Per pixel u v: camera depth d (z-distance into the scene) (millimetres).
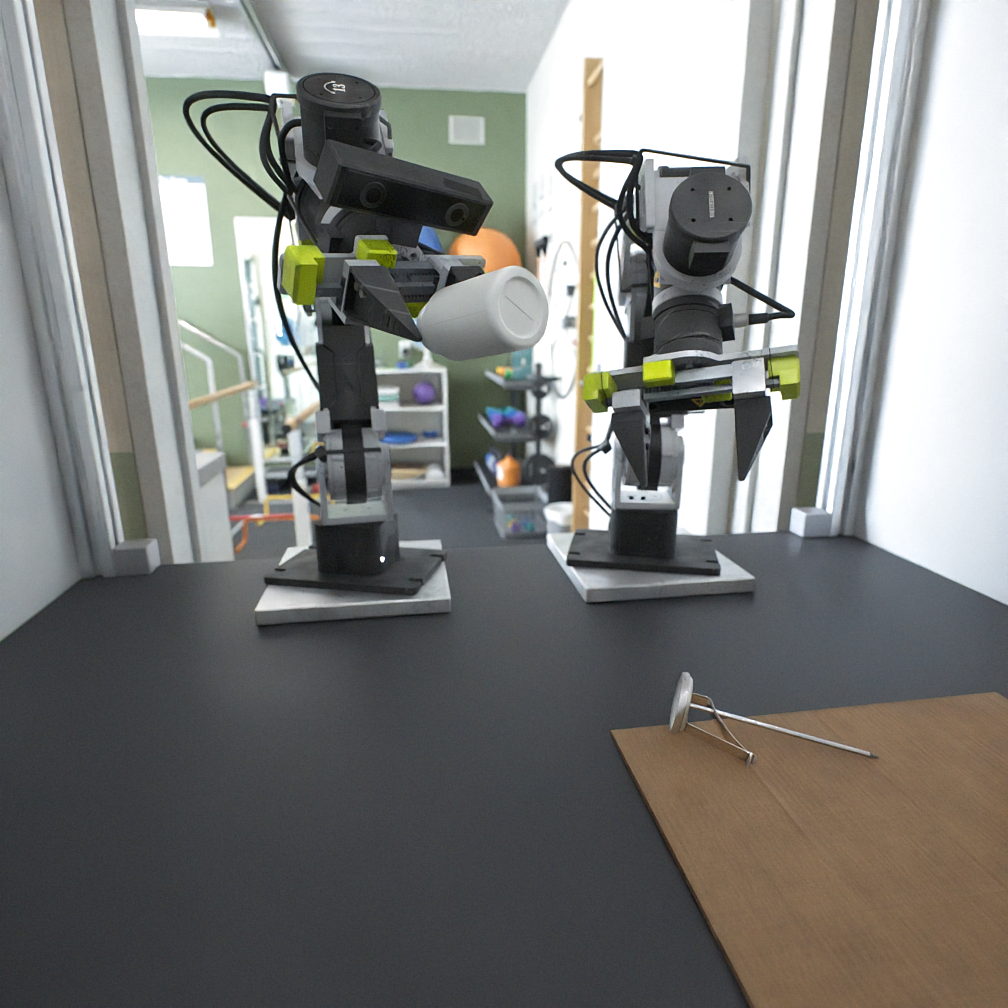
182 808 409
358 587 701
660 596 726
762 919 326
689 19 1219
